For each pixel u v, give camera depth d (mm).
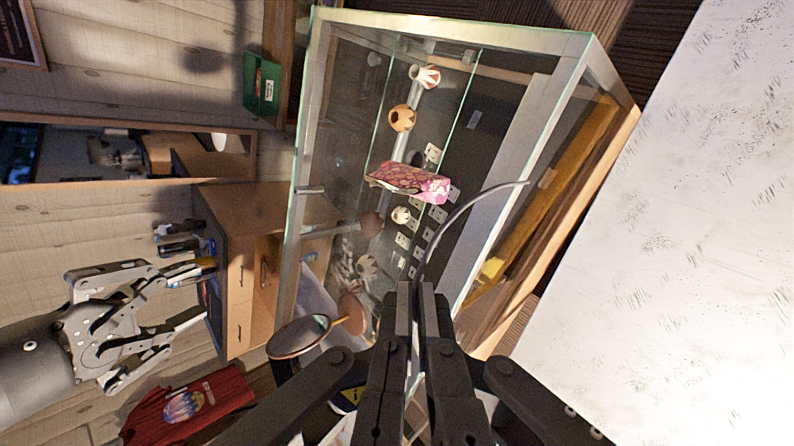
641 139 372
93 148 1578
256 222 1830
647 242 382
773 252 309
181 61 1652
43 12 1260
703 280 349
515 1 1149
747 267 323
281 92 1766
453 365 92
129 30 1459
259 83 1810
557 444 71
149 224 1967
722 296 340
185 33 1604
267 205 2054
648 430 410
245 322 2058
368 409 74
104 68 1464
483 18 1249
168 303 2357
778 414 322
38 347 215
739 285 329
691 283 357
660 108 355
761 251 314
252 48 1855
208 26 1655
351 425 708
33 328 221
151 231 1997
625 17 923
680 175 351
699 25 323
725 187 326
